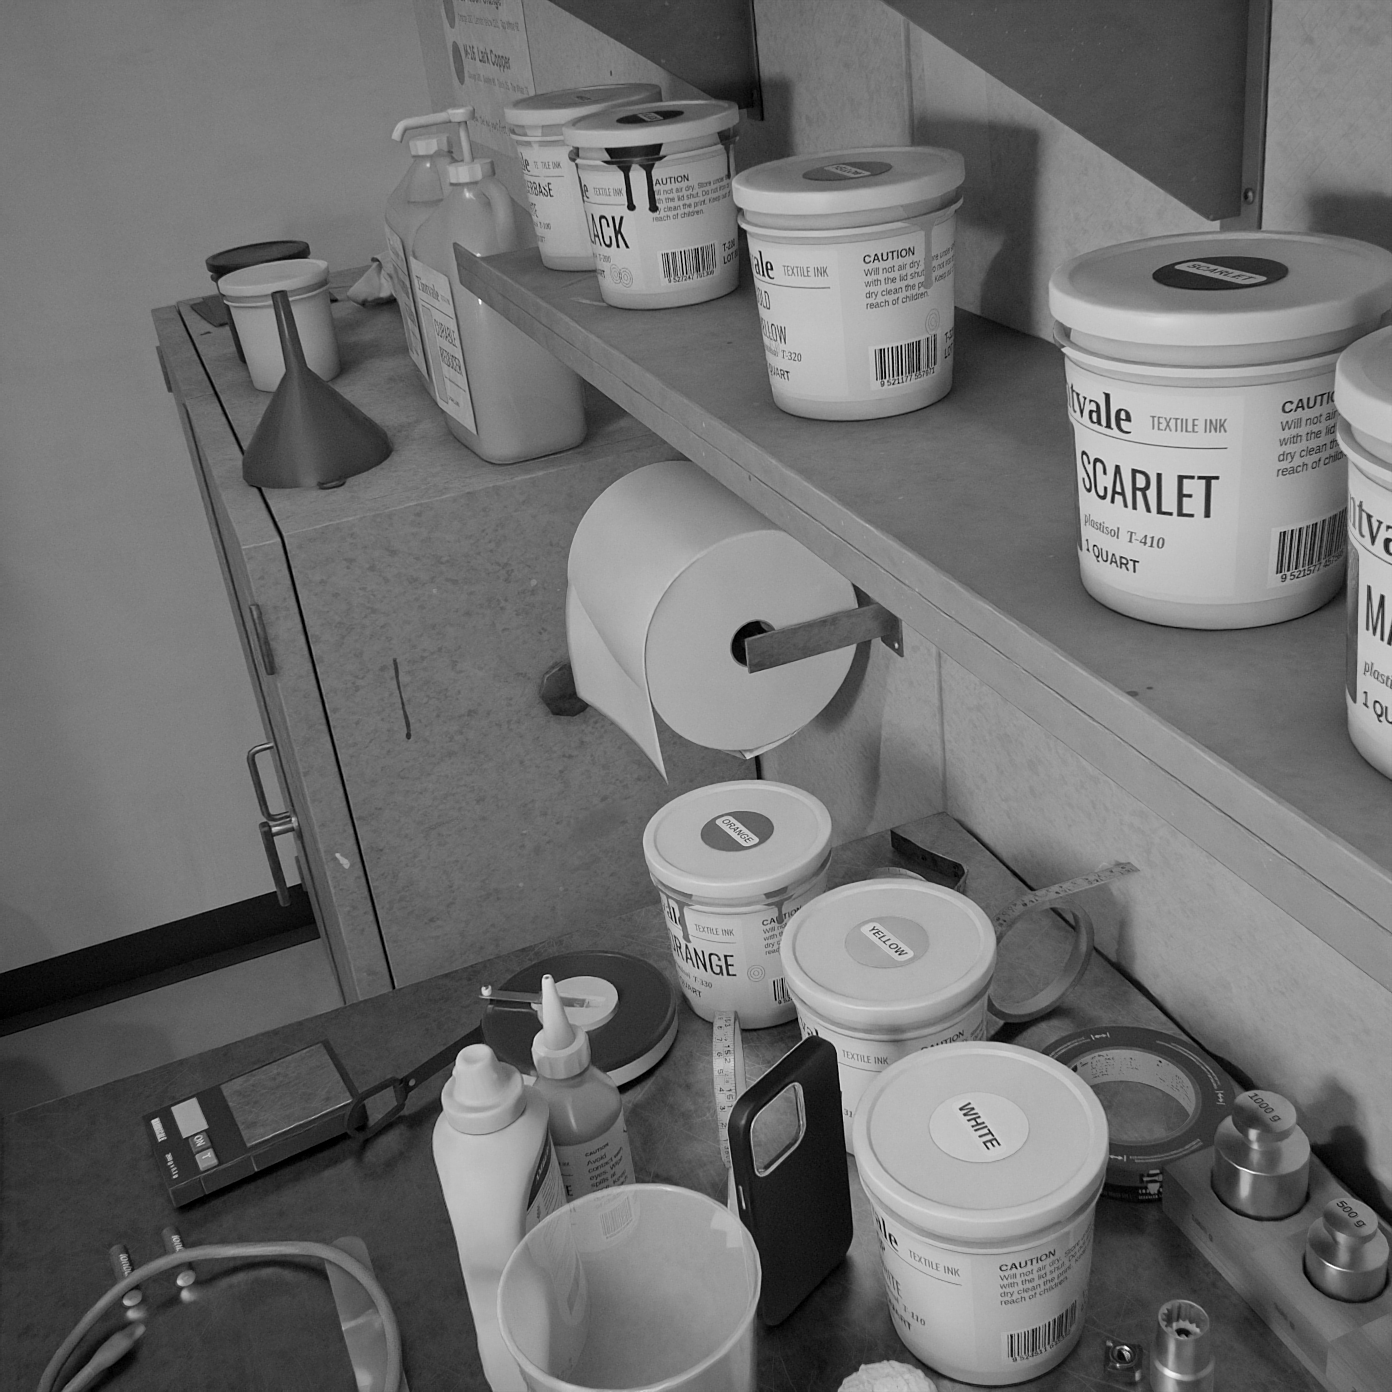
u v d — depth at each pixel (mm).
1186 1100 949
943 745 1270
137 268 2328
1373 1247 784
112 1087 1080
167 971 2772
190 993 2713
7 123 2195
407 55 2354
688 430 894
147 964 2762
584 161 1102
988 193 990
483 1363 817
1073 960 1047
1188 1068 949
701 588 1242
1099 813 1064
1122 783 552
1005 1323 773
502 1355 802
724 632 1266
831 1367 819
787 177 864
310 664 1481
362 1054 1082
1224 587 597
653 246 1114
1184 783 516
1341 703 551
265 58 2284
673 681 1265
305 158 2356
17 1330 900
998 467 787
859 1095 916
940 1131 787
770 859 1016
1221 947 967
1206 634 607
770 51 1232
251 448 1560
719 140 1103
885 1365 797
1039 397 875
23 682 2498
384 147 2391
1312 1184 850
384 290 2153
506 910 1664
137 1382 859
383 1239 931
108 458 2416
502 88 1987
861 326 844
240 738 2669
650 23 1224
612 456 1512
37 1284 929
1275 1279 799
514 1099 773
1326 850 455
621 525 1337
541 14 1759
